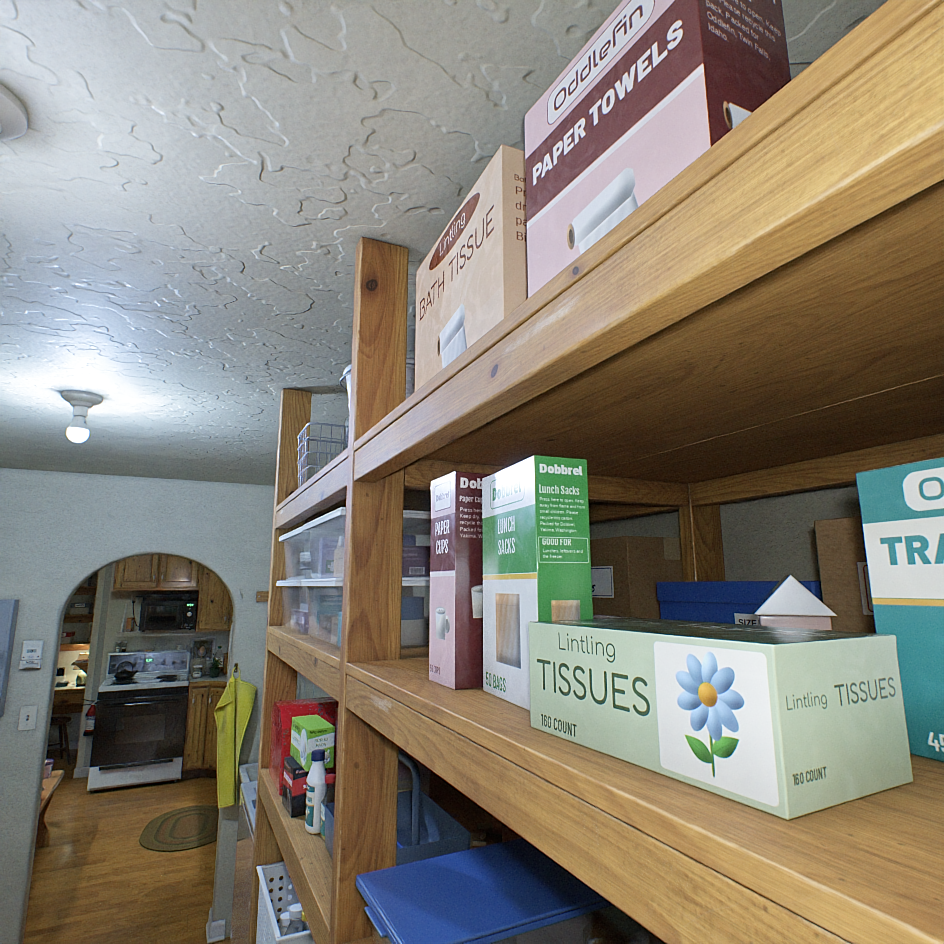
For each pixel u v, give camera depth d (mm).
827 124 258
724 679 334
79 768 5829
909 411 751
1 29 656
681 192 333
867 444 928
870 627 728
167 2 626
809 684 320
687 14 456
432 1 626
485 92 742
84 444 2584
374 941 841
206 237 1050
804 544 1242
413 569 1156
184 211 977
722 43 454
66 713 6838
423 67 706
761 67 478
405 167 875
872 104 241
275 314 1349
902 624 419
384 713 728
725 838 276
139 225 1014
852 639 345
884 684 353
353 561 937
